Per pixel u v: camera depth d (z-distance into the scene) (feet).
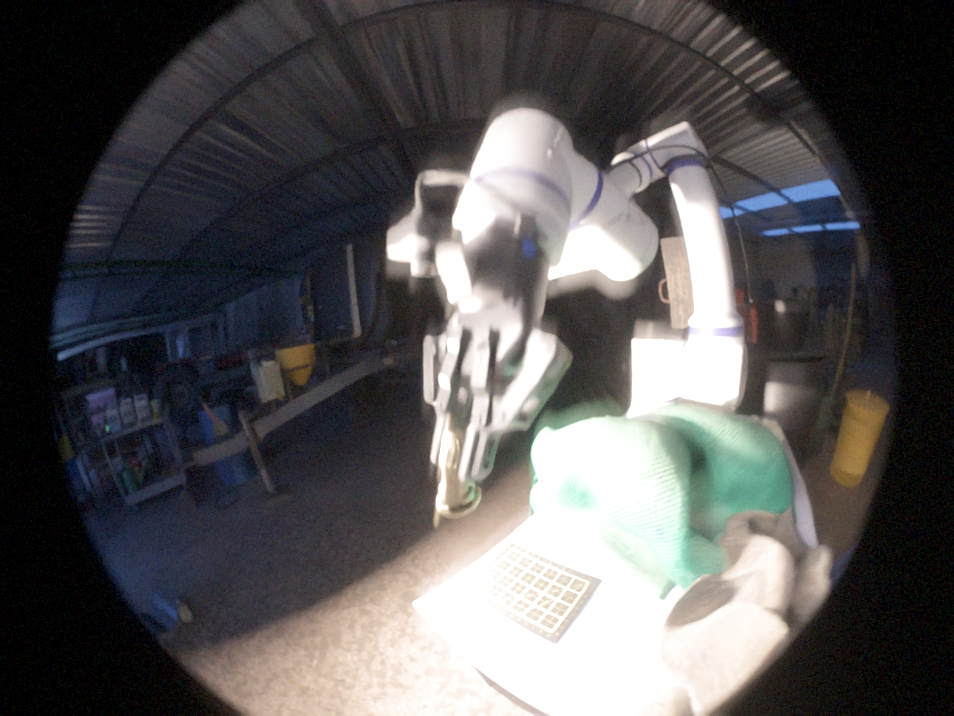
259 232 10.517
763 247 18.345
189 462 3.184
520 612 0.794
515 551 1.216
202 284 13.358
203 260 9.816
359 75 2.944
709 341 1.400
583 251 0.875
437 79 4.313
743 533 0.497
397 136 6.223
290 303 21.952
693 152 1.099
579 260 0.953
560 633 0.630
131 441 3.519
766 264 18.692
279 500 4.710
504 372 0.570
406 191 11.303
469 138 7.733
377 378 11.962
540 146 0.550
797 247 12.103
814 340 6.828
